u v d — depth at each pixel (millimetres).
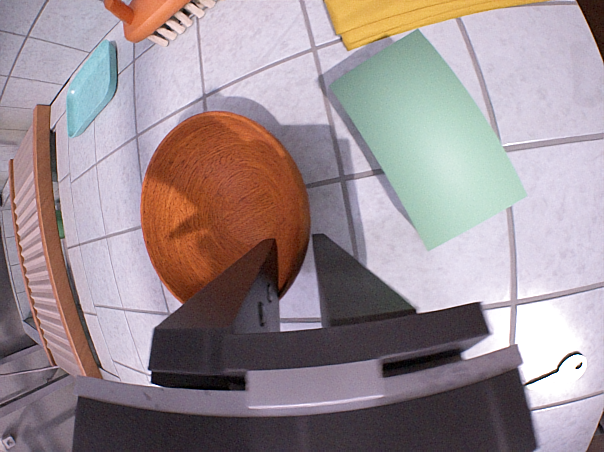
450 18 124
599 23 106
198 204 191
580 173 108
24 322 668
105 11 215
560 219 117
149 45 223
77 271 337
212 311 61
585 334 112
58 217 779
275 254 140
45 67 253
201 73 200
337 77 159
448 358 55
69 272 909
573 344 116
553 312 122
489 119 128
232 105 191
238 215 190
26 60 219
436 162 114
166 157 163
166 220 182
